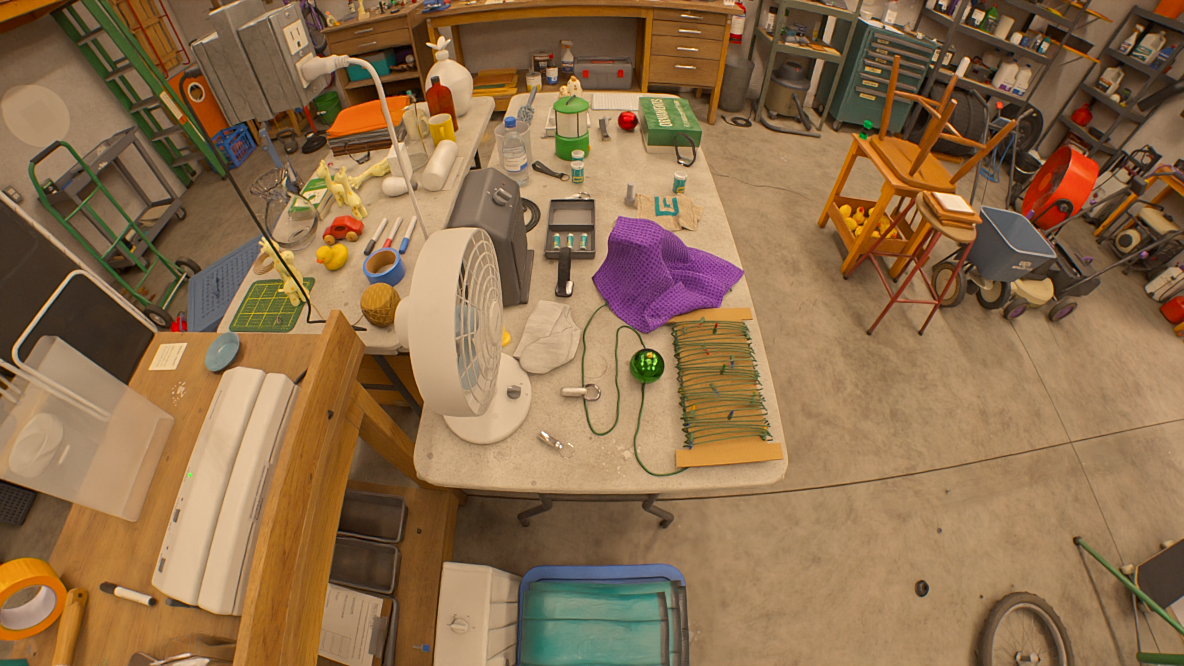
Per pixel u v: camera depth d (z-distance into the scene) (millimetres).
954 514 1209
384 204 1138
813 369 1633
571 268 963
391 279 927
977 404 1477
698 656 1045
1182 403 1318
